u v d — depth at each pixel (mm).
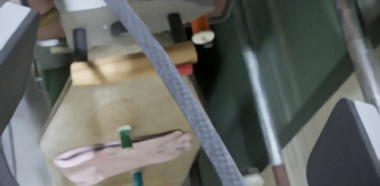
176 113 1277
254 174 1277
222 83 1793
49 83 1656
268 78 1357
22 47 118
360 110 126
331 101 1037
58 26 866
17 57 115
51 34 885
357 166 115
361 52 717
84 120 1212
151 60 405
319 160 135
